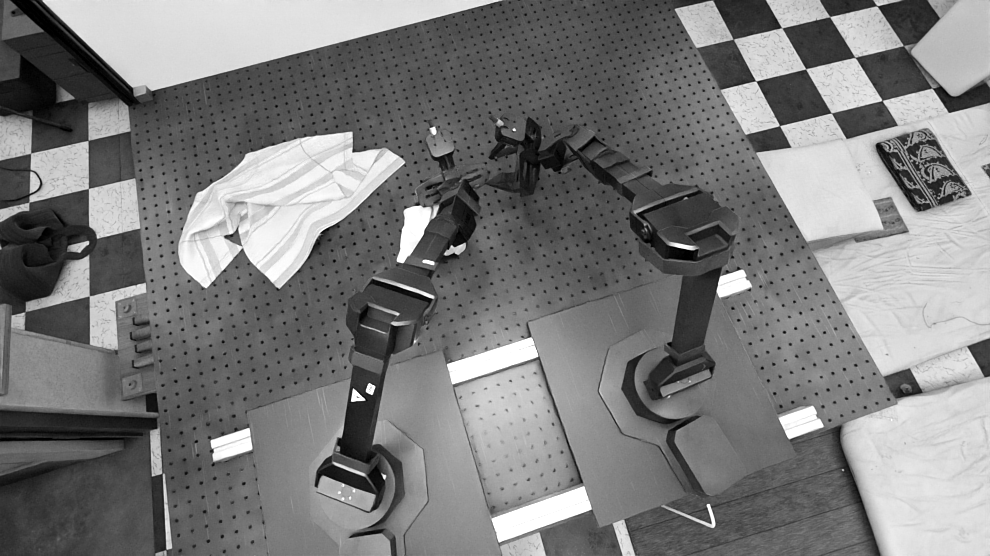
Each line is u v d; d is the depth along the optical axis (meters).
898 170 1.974
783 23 2.370
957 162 2.021
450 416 0.910
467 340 1.001
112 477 1.762
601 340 0.951
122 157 2.182
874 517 1.638
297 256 1.056
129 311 1.635
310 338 1.007
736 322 1.006
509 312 1.018
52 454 1.523
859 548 1.656
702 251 0.582
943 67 2.188
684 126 1.155
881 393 0.957
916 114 2.199
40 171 2.165
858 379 0.966
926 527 1.599
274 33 1.165
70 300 1.975
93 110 2.263
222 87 1.207
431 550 0.841
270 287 1.042
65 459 1.645
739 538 1.670
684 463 0.842
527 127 0.935
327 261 1.059
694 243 0.568
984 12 1.964
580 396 0.918
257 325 1.017
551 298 1.027
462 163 1.131
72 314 1.956
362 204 1.101
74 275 2.008
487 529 0.850
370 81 1.207
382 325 0.636
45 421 1.364
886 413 1.713
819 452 1.753
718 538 1.671
